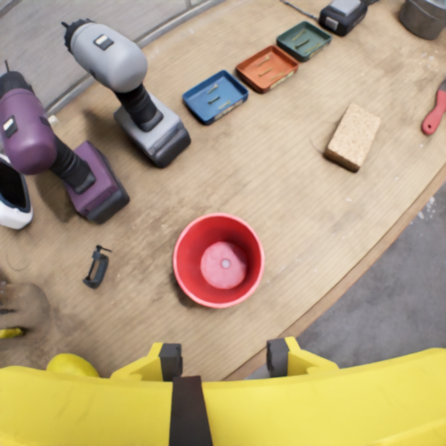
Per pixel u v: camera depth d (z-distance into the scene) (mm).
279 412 69
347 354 1119
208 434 54
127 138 470
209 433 55
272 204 414
